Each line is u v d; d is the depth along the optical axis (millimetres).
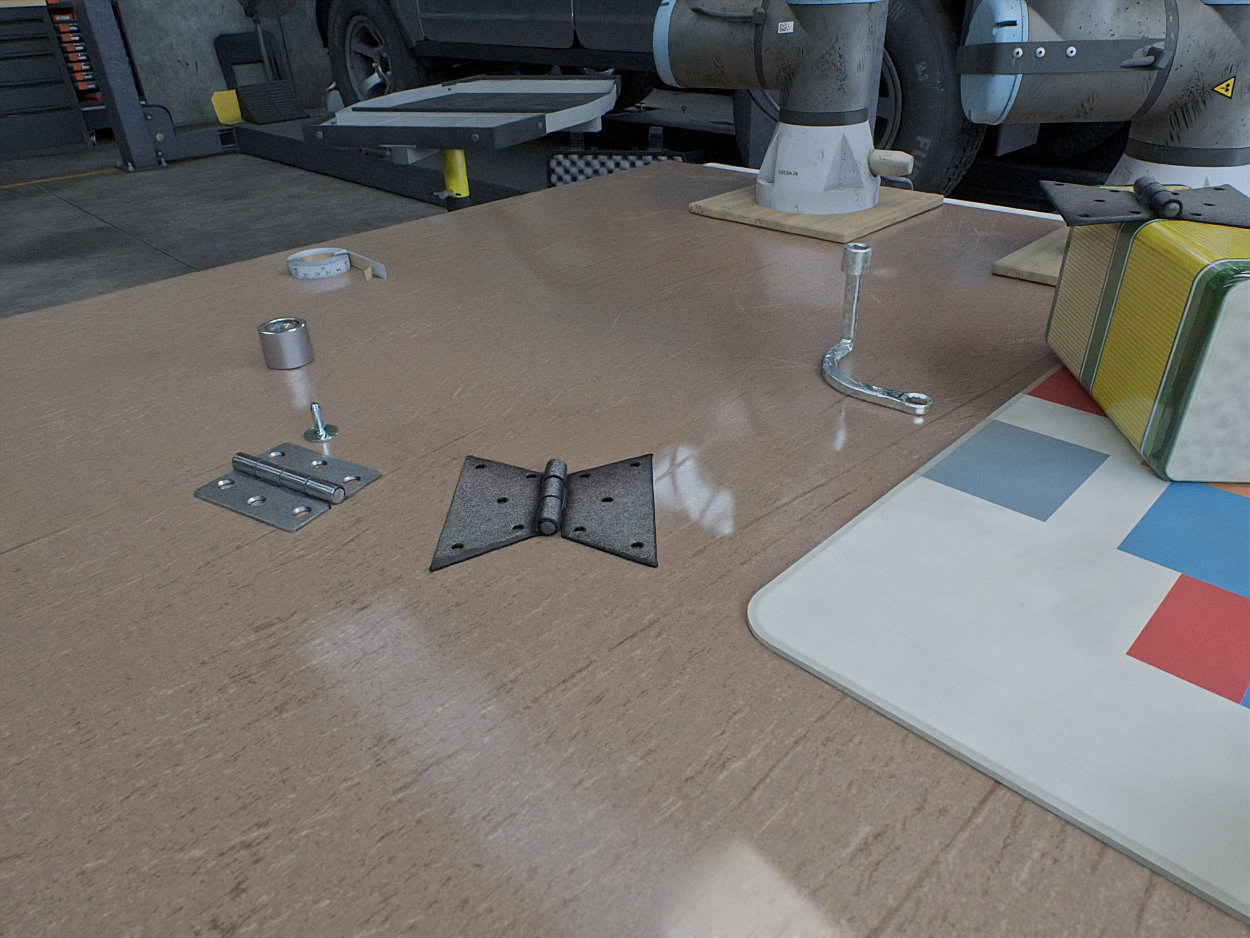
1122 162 673
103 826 270
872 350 580
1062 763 276
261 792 280
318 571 383
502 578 374
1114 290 462
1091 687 304
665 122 5106
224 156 5575
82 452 488
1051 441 458
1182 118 619
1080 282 506
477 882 250
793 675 318
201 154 5504
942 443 466
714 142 4788
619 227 876
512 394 537
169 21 6532
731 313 650
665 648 333
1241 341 376
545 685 317
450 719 304
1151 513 397
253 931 239
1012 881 245
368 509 426
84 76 5933
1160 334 414
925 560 371
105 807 276
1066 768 274
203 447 489
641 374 558
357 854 259
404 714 307
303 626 351
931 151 2428
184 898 248
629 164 2921
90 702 317
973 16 647
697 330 622
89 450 490
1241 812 258
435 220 925
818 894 243
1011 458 444
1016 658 318
